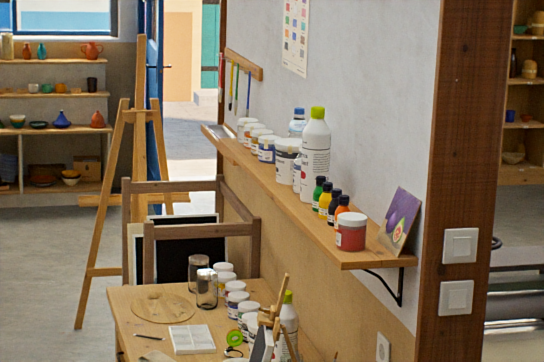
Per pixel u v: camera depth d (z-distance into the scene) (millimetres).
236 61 4324
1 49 7665
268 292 3917
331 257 2596
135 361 3284
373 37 2836
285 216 3742
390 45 2719
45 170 7860
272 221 3918
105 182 5135
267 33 3904
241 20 4295
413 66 2576
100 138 8100
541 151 8774
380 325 2852
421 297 2508
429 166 2438
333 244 2657
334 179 3196
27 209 7553
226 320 3637
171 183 4642
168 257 4222
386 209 2782
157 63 7188
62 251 6675
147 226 3961
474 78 2398
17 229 7086
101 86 7873
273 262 3922
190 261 3850
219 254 4275
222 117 4676
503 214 7875
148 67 7226
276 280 3888
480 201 2481
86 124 7748
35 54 7828
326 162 2994
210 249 4265
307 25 3408
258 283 4007
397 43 2672
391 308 2769
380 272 2840
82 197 5218
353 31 2989
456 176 2448
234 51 4413
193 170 8852
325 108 3260
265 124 3973
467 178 2457
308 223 2827
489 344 3256
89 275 5324
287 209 2969
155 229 3978
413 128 2588
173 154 9394
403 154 2656
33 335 5370
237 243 4490
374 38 2829
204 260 3841
